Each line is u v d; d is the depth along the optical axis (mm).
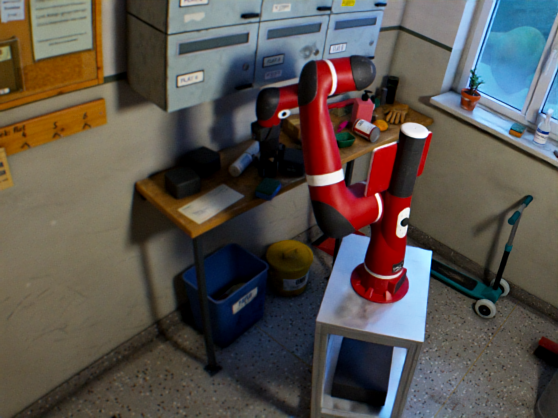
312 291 2351
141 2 1058
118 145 1278
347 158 2013
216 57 1251
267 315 2119
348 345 1881
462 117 2439
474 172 2657
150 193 1390
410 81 2585
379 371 1836
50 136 1024
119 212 1381
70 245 1229
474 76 2386
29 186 1023
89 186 1228
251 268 2012
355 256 1726
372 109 2232
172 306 1812
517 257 2768
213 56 1238
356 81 1306
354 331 1466
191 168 1487
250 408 1715
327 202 1305
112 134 1240
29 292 1123
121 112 1239
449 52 2435
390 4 2302
